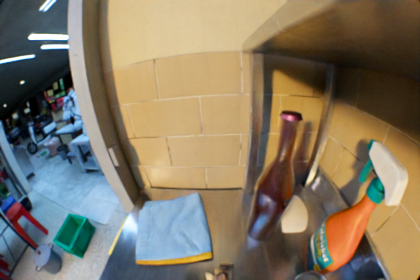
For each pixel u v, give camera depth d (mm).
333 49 103
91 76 270
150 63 300
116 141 388
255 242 258
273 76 290
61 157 2229
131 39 272
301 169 397
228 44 269
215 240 278
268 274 183
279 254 217
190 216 329
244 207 356
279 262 200
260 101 275
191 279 195
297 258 195
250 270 200
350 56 104
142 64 301
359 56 87
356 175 196
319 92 287
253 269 201
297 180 419
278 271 183
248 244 257
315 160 325
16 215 454
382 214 98
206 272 202
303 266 173
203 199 399
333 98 246
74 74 251
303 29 74
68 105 1690
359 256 107
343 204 212
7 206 454
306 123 330
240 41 263
